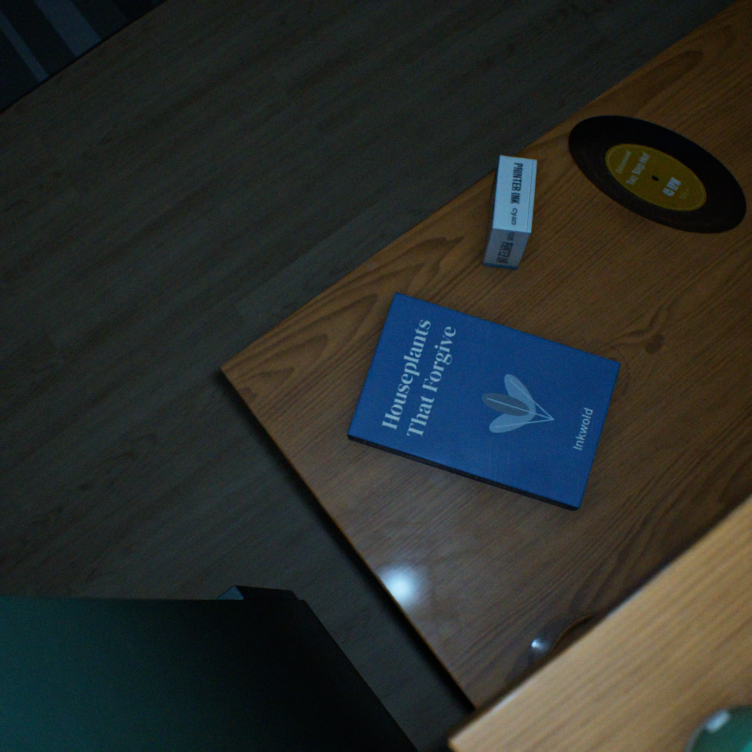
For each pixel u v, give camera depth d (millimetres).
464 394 916
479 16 1965
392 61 1947
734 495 922
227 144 1917
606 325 959
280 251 1869
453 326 929
